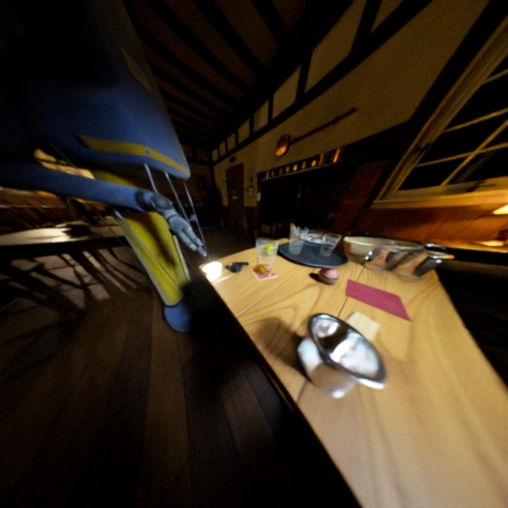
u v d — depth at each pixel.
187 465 0.504
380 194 1.455
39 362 0.831
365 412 0.172
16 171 0.411
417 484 0.143
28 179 0.417
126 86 0.392
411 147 1.256
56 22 0.360
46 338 0.958
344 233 1.062
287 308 0.318
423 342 0.253
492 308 0.636
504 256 0.839
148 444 0.544
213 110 2.629
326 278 0.393
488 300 0.681
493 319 0.581
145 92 0.441
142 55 0.470
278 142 2.146
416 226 1.348
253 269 0.500
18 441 0.605
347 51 1.428
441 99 1.136
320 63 1.587
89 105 0.372
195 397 0.637
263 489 0.472
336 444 0.152
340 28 1.445
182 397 0.639
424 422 0.172
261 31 1.641
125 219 0.577
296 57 1.661
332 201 2.367
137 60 0.436
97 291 1.390
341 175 2.158
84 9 0.349
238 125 2.763
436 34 1.133
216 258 2.156
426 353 0.237
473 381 0.212
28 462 0.563
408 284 0.414
